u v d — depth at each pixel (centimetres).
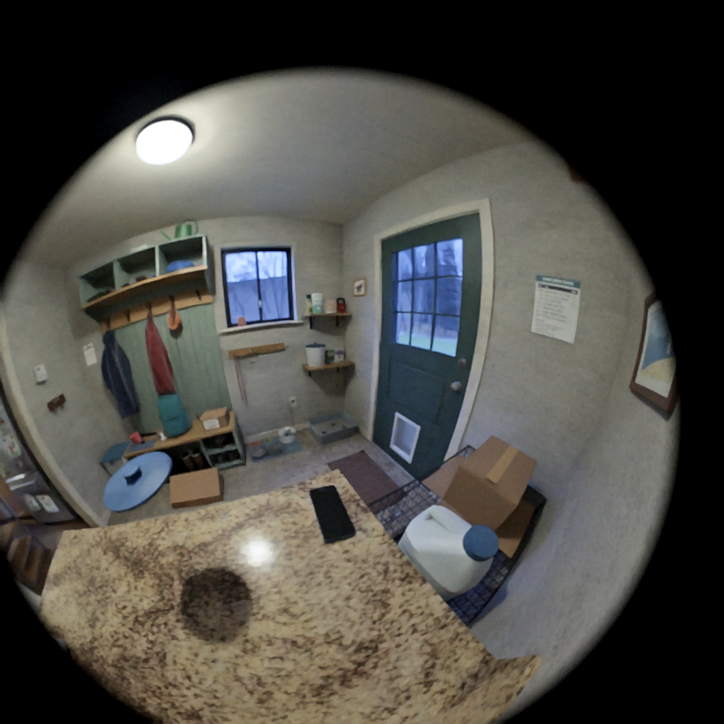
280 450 196.0
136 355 122.4
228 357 169.1
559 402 49.3
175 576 24.0
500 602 27.1
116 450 125.8
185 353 146.3
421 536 37.3
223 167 44.7
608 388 25.5
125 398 119.7
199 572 26.2
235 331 161.3
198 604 20.5
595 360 29.2
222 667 11.4
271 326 174.2
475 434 98.3
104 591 13.8
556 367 47.7
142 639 10.0
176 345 139.1
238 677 10.6
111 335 96.1
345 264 168.9
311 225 138.0
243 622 19.5
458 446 110.5
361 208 113.1
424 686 8.6
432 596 22.4
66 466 65.8
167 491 143.9
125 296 90.1
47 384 51.4
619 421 15.5
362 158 50.3
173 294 116.7
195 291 125.1
